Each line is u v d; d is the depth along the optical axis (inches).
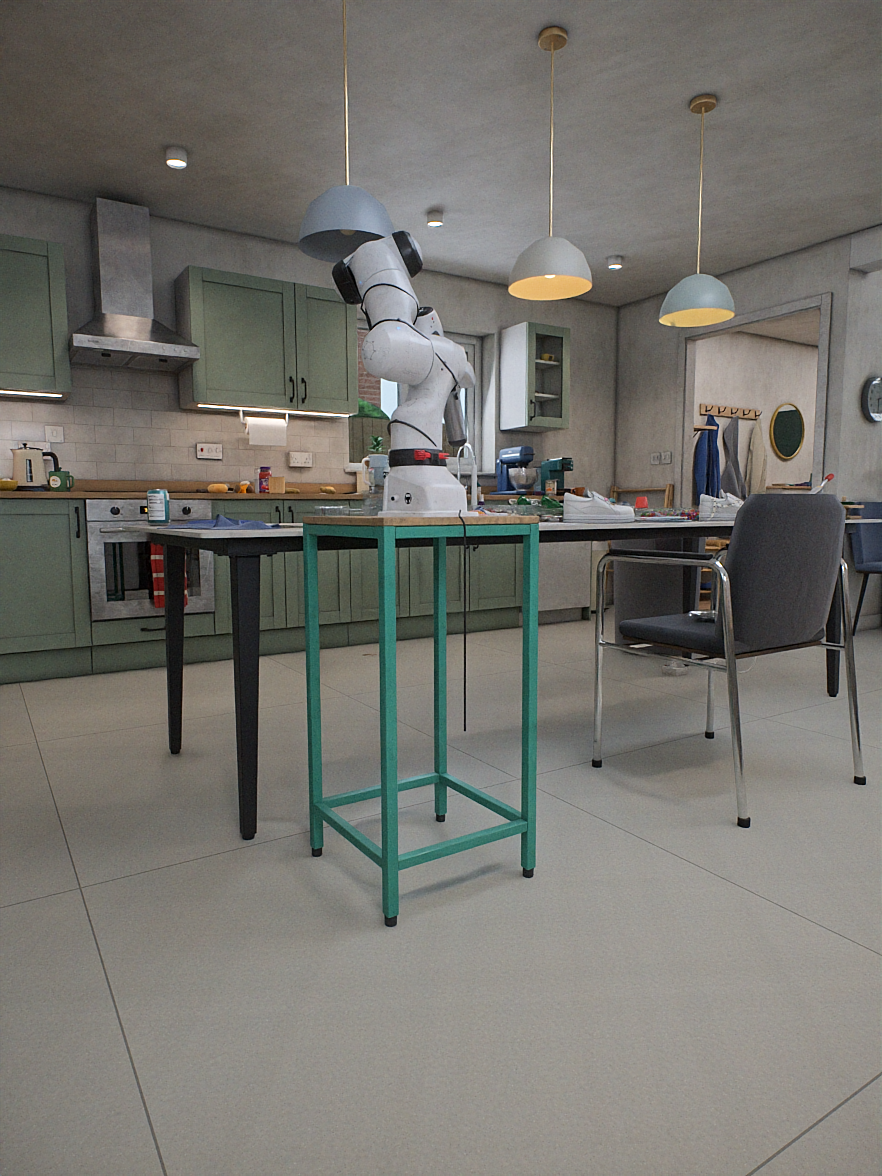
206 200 155.10
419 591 181.58
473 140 130.42
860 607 183.63
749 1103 39.76
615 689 131.17
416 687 133.33
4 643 135.13
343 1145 37.24
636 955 52.98
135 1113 39.28
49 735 105.72
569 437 232.60
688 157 137.09
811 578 79.69
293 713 116.61
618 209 160.74
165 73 110.04
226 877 64.53
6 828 74.72
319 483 189.21
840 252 177.92
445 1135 37.81
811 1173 35.56
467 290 207.99
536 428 214.54
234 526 76.19
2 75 110.35
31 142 130.41
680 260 193.92
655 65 108.61
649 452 231.18
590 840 71.41
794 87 114.45
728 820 75.85
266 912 58.88
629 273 204.43
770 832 73.00
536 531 61.12
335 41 102.71
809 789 84.11
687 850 69.23
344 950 53.75
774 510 74.83
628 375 236.55
